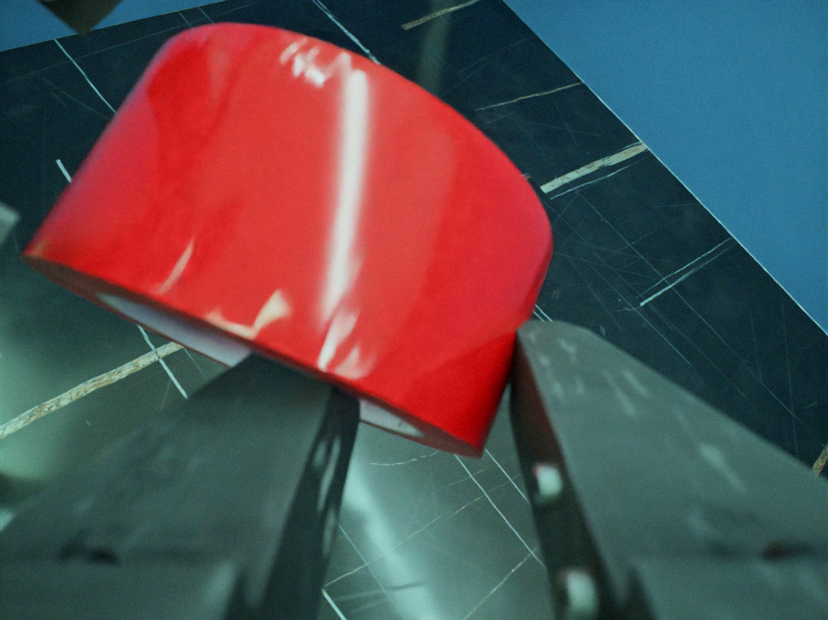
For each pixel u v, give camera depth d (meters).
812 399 0.561
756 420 0.539
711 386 0.549
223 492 0.065
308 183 0.081
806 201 0.561
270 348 0.077
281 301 0.076
